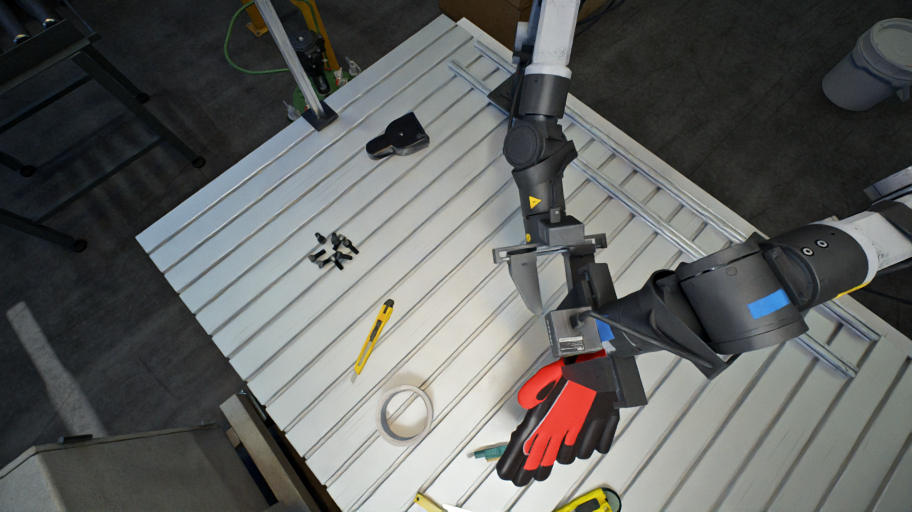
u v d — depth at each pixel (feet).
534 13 2.072
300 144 2.806
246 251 2.529
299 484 3.869
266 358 2.296
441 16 3.215
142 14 6.968
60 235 5.105
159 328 5.038
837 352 2.199
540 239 1.611
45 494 2.151
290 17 6.889
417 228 2.583
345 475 2.082
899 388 2.190
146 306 5.140
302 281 2.455
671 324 1.004
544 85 1.520
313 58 4.060
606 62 6.436
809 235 0.928
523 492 2.057
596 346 1.143
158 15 6.953
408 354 2.321
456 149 2.772
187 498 2.915
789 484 2.038
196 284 2.458
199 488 3.089
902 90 5.845
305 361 2.287
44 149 6.011
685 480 2.056
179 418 4.665
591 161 2.722
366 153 2.771
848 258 0.886
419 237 2.545
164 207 5.637
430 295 2.452
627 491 2.040
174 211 2.636
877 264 0.901
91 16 6.969
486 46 3.013
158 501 2.682
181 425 4.639
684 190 2.559
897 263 0.990
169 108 6.245
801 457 2.087
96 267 5.338
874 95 5.694
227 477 3.466
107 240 5.473
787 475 2.071
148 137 6.059
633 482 2.056
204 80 6.431
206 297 2.428
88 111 6.248
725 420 2.175
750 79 6.273
